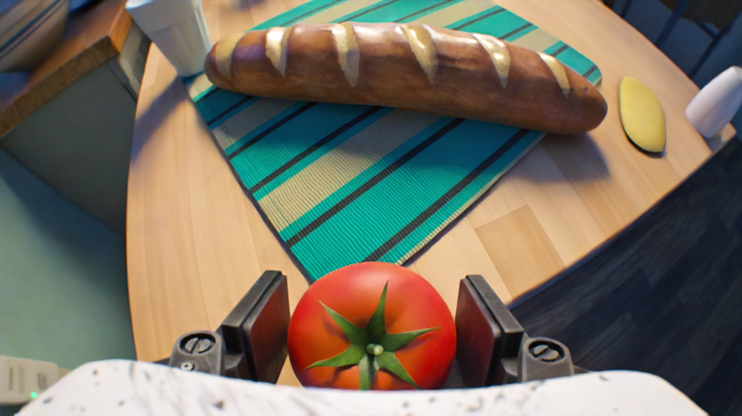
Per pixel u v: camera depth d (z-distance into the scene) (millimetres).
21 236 347
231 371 64
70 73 321
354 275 99
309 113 230
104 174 519
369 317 91
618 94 241
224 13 338
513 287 168
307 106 234
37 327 323
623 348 888
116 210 614
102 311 515
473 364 84
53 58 321
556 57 260
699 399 725
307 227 187
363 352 91
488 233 184
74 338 401
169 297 172
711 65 961
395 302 93
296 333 93
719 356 785
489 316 79
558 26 296
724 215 1091
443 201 191
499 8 304
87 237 547
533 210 189
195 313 167
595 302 984
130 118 460
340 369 86
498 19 291
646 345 877
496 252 178
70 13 441
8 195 333
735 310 860
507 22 289
